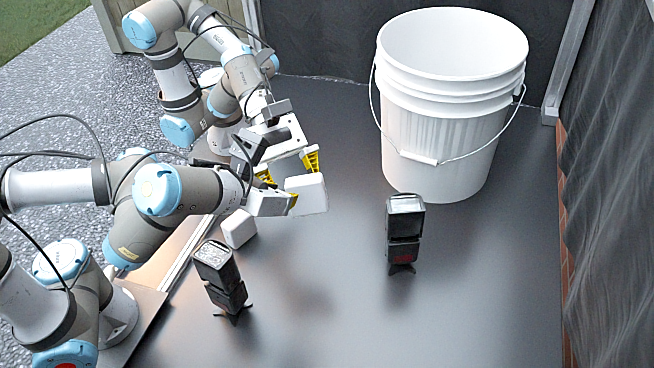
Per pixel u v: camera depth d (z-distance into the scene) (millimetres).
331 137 1304
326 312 918
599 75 969
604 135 894
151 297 935
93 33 3743
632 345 567
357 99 1427
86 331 695
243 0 1359
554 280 936
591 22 1115
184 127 1051
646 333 537
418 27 1075
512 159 1196
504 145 1237
